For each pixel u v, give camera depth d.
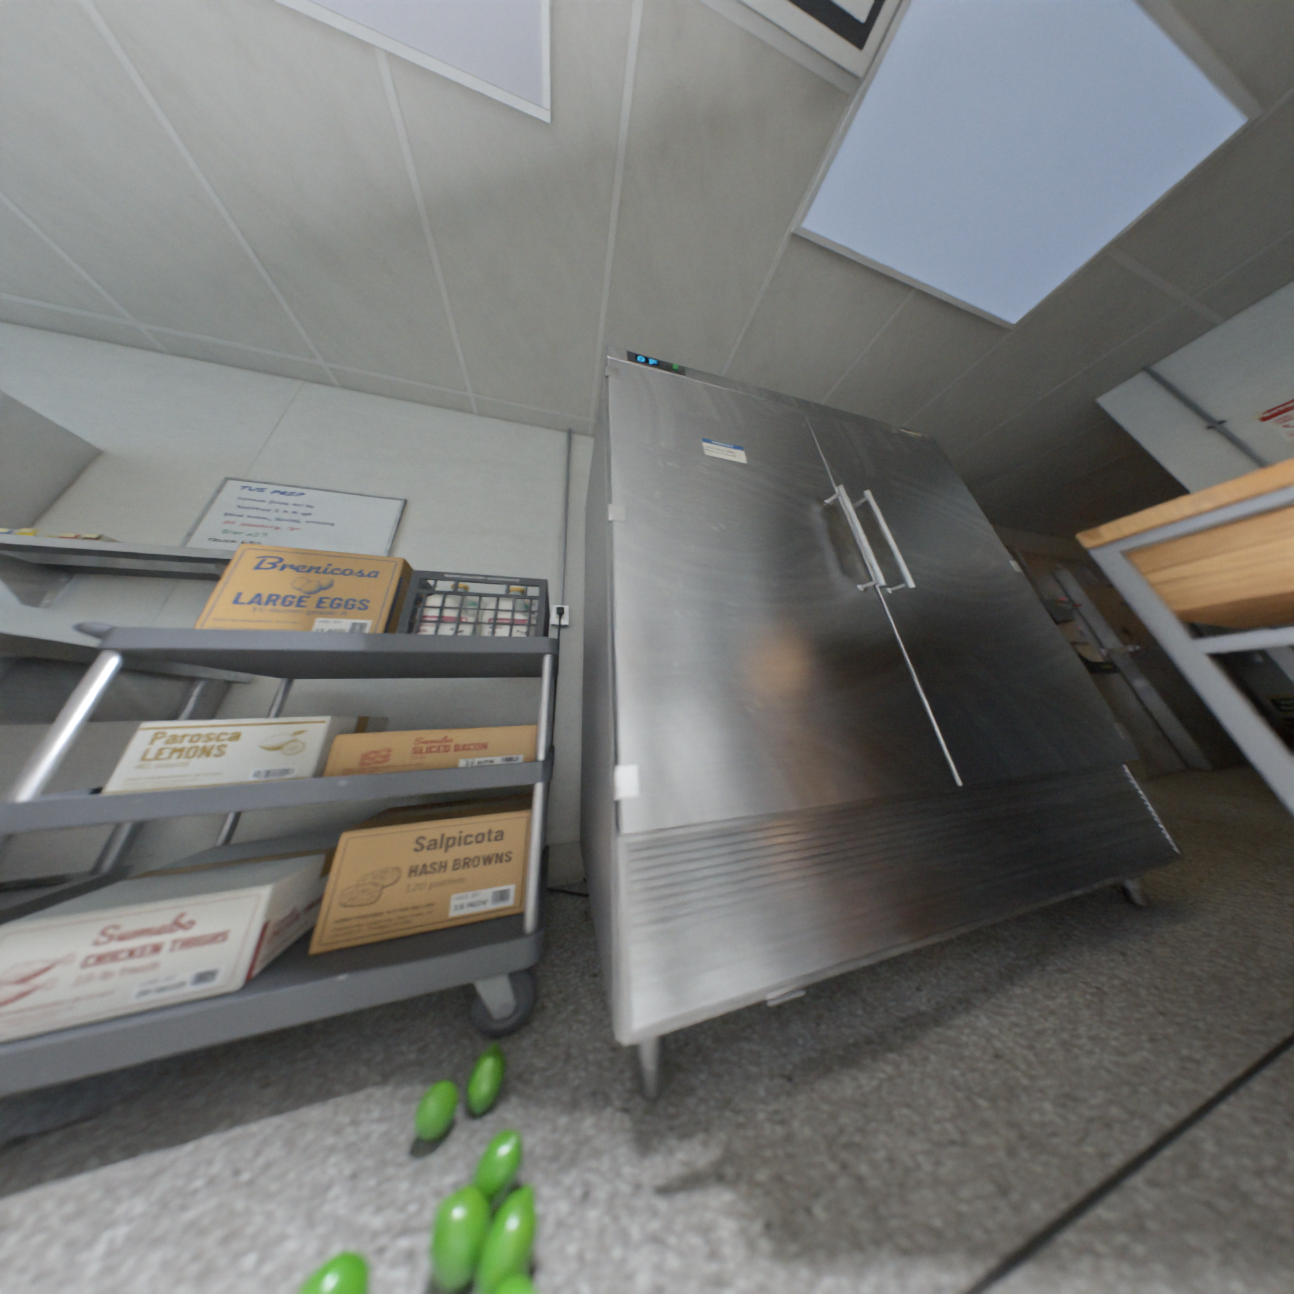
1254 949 0.634
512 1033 0.532
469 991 0.620
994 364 1.621
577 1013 0.563
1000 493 2.630
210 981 0.484
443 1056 0.500
